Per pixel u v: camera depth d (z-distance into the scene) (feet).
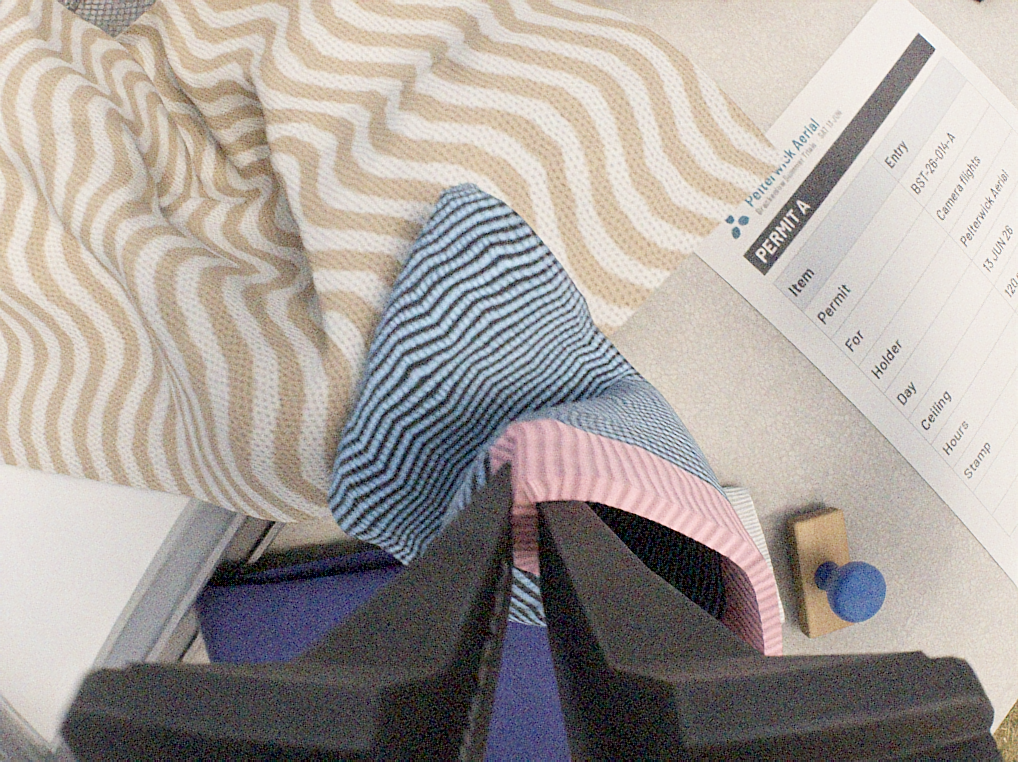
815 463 1.064
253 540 1.079
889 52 1.081
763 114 1.088
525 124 0.710
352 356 0.657
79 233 0.697
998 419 1.051
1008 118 1.068
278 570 1.010
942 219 1.068
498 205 0.588
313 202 0.728
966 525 1.046
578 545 0.312
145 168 0.762
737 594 0.441
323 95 0.829
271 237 0.928
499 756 0.998
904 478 1.057
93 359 0.830
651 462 0.411
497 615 0.335
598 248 0.714
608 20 0.755
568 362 0.679
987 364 1.055
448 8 0.836
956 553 1.047
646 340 1.081
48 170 0.684
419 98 0.723
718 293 1.080
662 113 0.723
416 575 0.290
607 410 0.503
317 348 0.697
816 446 1.065
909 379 1.061
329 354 0.662
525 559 0.402
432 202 0.709
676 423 0.536
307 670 0.200
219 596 0.979
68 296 0.779
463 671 0.261
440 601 0.271
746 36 1.094
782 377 1.071
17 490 0.874
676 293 1.082
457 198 0.592
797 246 1.076
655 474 0.394
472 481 0.430
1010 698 1.029
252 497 0.754
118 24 1.130
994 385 1.053
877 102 1.079
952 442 1.053
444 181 0.709
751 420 1.071
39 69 0.695
